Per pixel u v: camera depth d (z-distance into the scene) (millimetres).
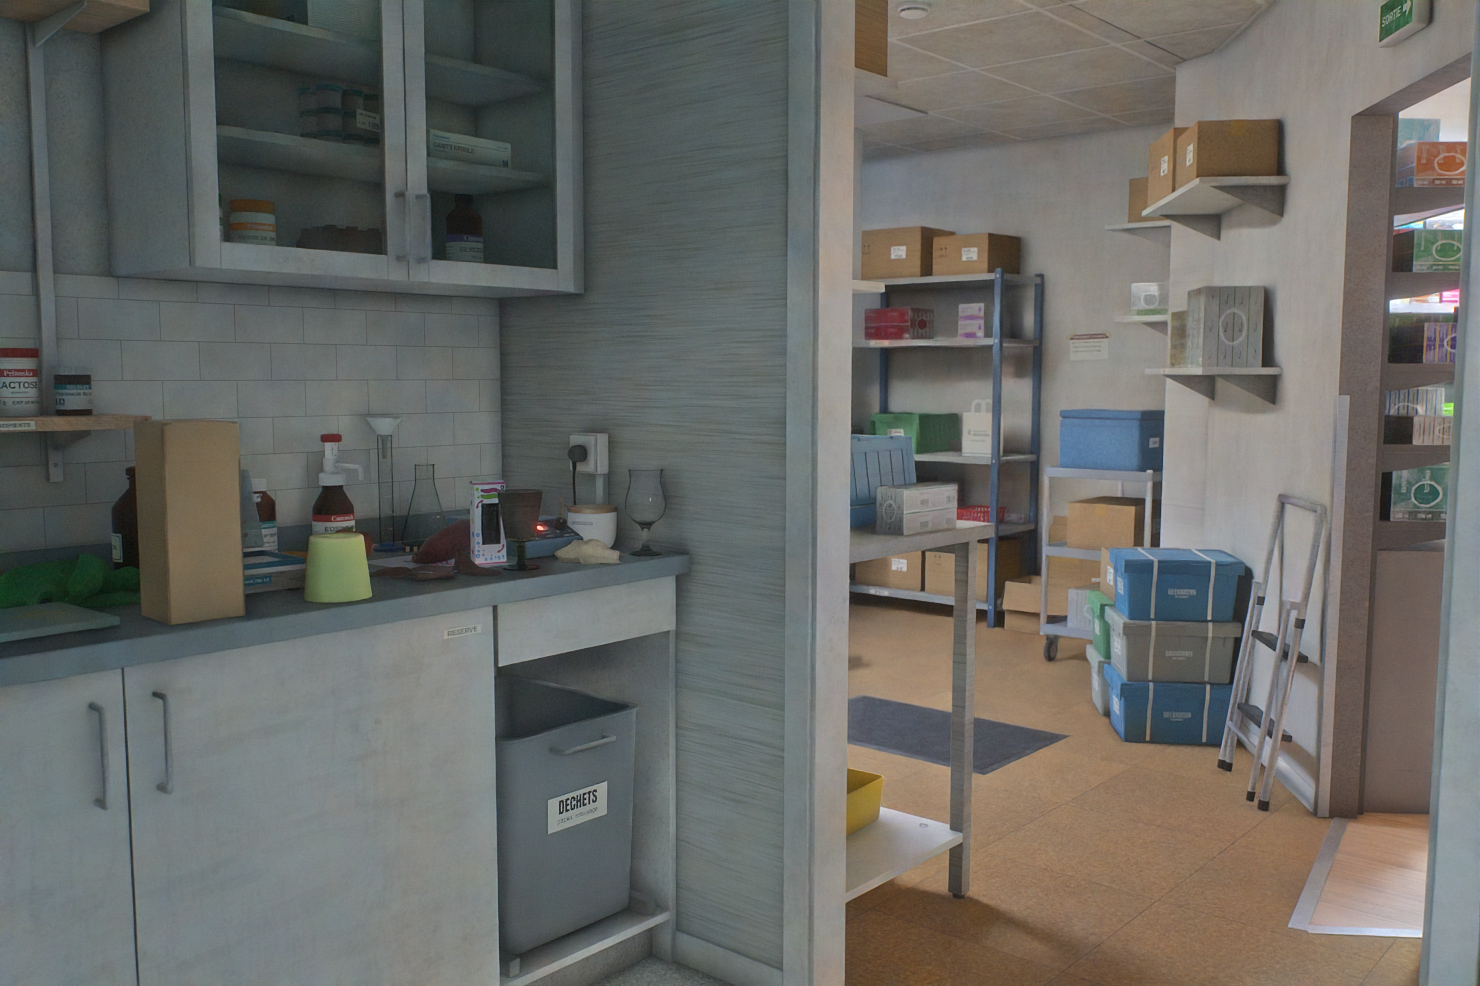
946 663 5683
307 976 2082
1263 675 4224
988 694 5130
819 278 2405
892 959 2797
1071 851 3435
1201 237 4955
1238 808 3777
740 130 2507
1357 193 3522
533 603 2394
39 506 2280
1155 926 2965
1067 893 3155
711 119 2554
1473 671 1723
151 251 2241
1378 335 3552
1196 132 4112
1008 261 6569
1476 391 1696
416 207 2463
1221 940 2891
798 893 2537
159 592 1919
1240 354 4178
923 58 4966
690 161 2599
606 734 2620
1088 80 5326
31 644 1763
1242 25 4472
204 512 1923
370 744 2145
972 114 6029
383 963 2193
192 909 1926
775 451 2509
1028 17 4392
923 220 7098
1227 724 4088
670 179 2639
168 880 1894
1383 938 2900
